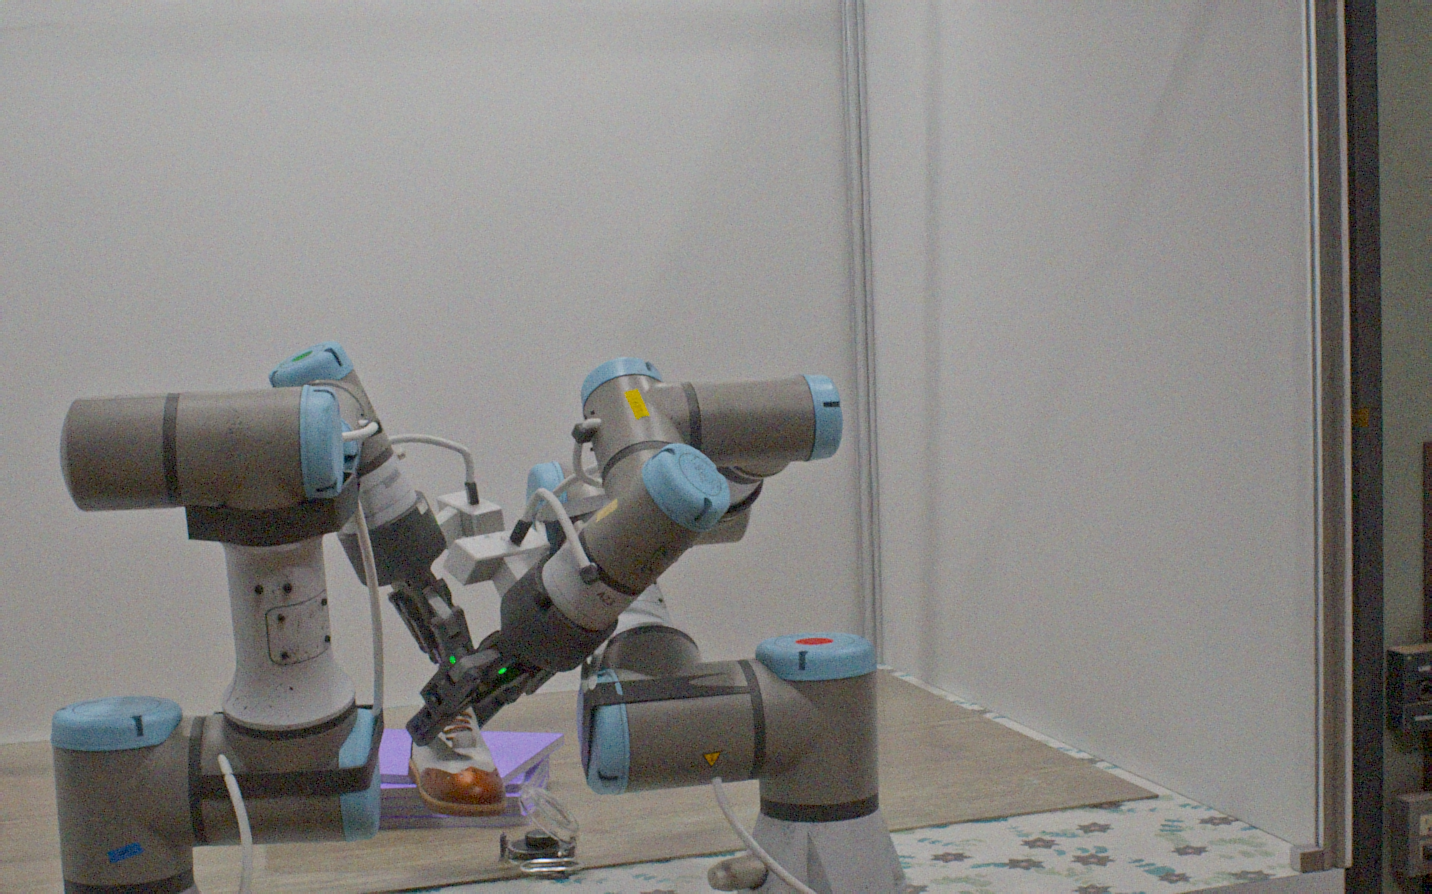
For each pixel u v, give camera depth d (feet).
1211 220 6.512
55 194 7.998
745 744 5.646
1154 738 7.019
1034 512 7.698
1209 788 6.724
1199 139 6.542
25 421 8.031
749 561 8.894
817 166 8.845
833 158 8.862
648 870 6.314
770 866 5.554
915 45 8.353
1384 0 11.113
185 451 4.918
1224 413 6.517
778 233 8.819
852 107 8.798
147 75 8.059
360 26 8.273
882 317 8.812
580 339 8.618
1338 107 5.874
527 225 8.521
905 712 8.103
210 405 4.958
